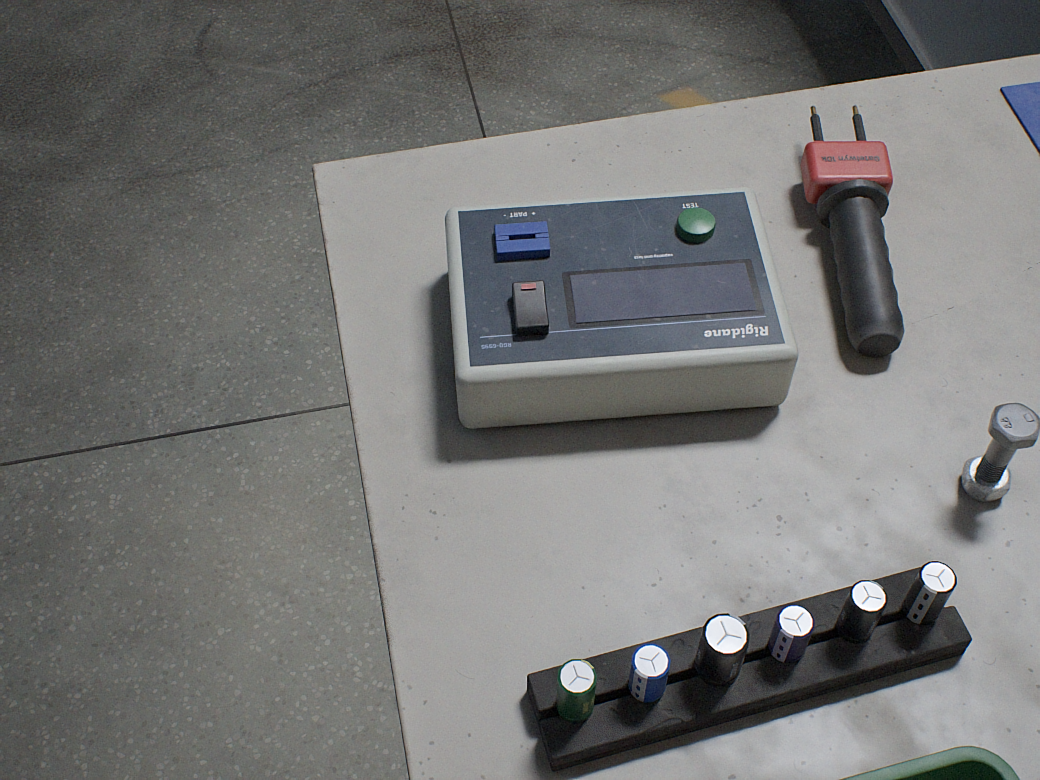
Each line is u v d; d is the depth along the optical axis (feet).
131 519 4.632
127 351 5.099
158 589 4.461
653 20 6.325
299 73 6.107
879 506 1.607
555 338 1.606
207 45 6.238
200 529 4.605
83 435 4.856
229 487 4.711
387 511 1.609
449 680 1.472
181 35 6.286
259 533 4.593
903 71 6.079
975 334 1.772
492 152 1.999
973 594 1.532
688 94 5.993
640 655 1.370
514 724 1.440
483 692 1.463
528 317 1.601
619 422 1.688
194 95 6.019
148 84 6.069
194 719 4.176
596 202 1.748
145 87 6.056
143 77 6.099
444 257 1.867
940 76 2.098
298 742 4.126
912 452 1.655
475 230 1.719
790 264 1.853
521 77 6.076
